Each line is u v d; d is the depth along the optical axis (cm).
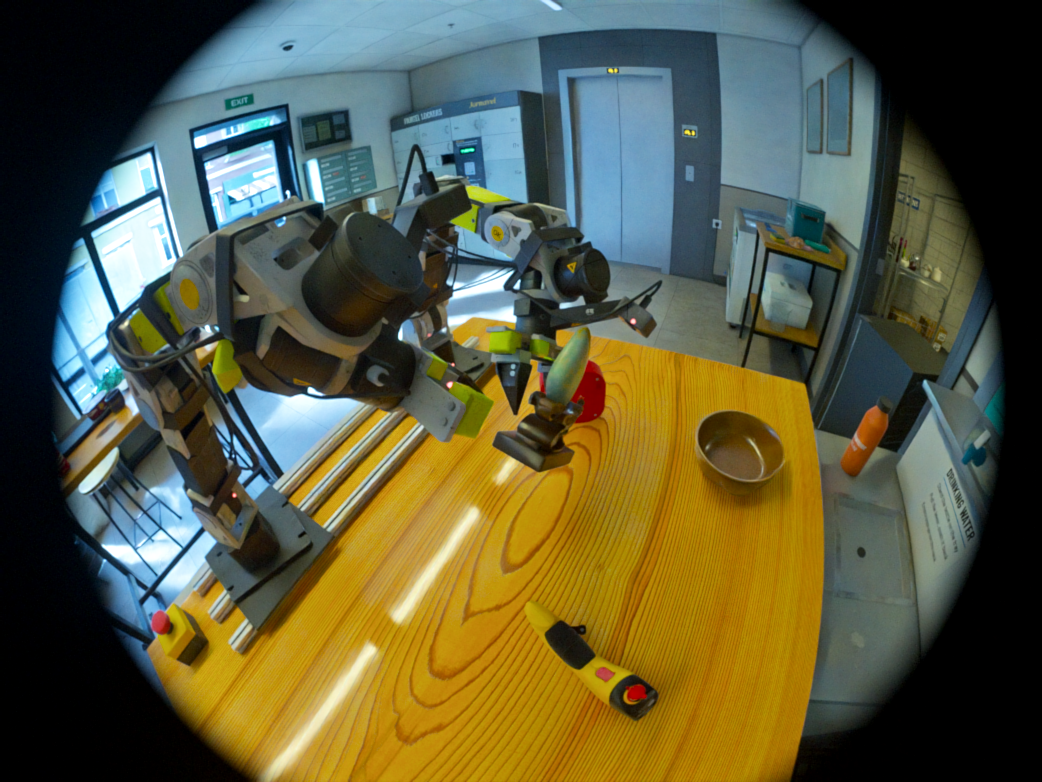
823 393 163.0
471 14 173.9
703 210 297.1
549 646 33.8
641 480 56.2
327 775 20.9
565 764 24.7
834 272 158.2
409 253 19.7
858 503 56.7
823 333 164.9
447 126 307.0
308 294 17.1
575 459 60.9
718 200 283.7
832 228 158.3
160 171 143.0
